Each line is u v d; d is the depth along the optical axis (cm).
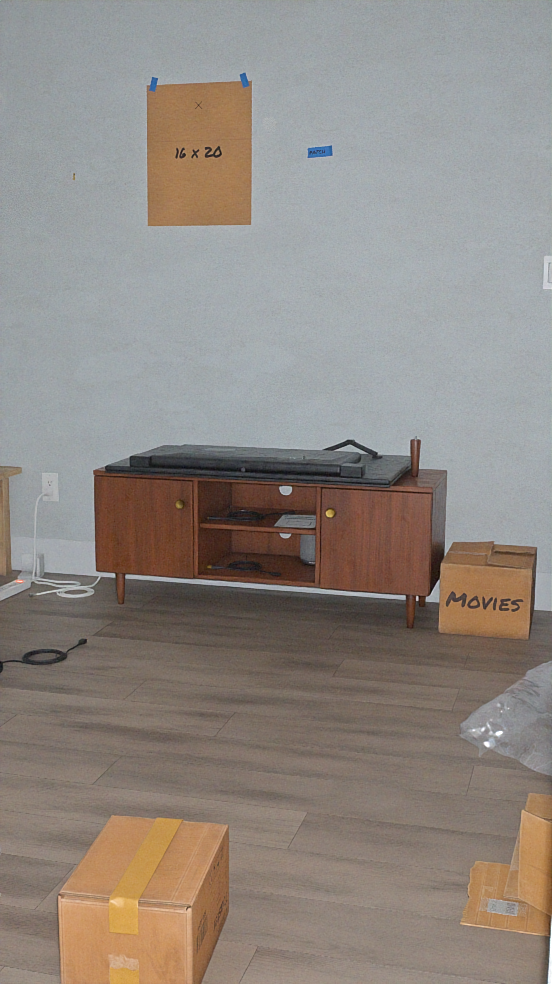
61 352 449.9
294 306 423.0
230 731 299.5
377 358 418.2
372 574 387.3
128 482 404.8
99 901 182.2
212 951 196.9
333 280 417.6
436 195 403.3
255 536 437.9
